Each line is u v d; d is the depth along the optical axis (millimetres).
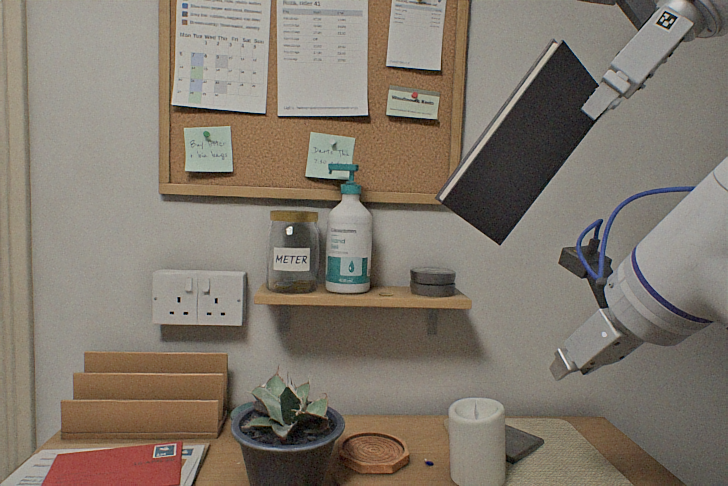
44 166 850
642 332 519
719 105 920
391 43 857
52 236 862
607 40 895
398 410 935
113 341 887
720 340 966
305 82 855
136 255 875
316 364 916
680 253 463
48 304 873
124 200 865
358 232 808
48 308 873
